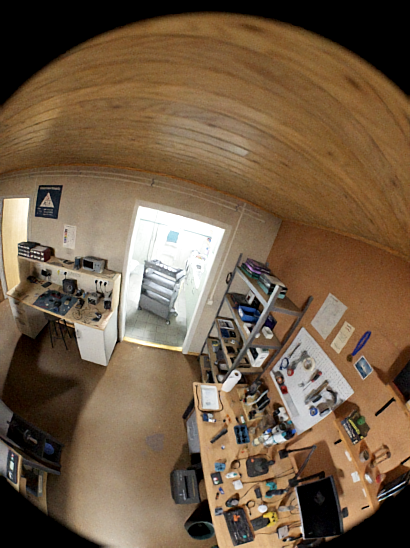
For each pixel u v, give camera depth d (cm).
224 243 193.7
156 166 120.8
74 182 130.4
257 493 52.9
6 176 76.0
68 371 151.7
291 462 78.9
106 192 146.6
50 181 118.5
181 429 150.1
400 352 45.8
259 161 59.4
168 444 128.3
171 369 228.0
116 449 100.9
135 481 76.3
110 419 128.8
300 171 51.4
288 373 121.8
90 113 28.0
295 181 64.3
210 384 144.5
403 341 45.8
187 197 165.6
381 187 26.1
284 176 64.6
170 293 323.8
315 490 32.2
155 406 167.1
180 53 7.8
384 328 60.7
